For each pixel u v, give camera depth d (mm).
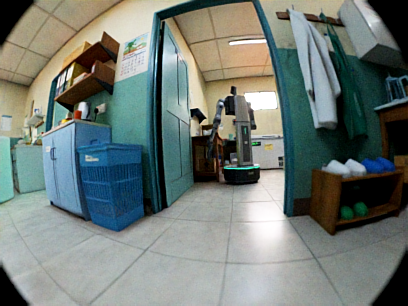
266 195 1386
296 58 786
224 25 1987
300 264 410
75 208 850
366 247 328
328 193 594
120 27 1190
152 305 300
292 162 832
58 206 1032
